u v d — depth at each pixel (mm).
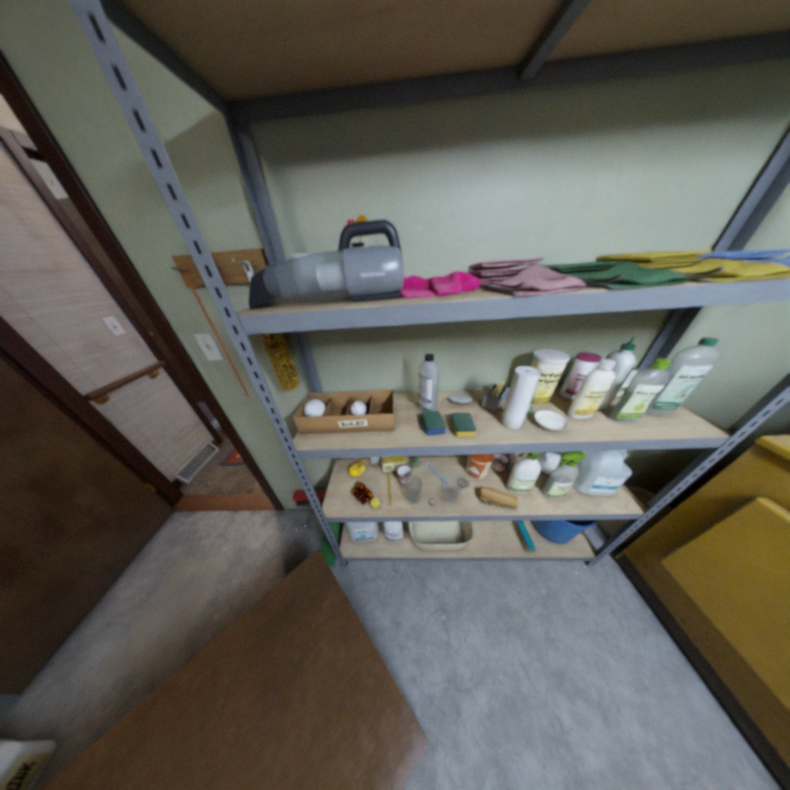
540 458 1028
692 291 426
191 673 657
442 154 563
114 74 294
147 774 528
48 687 938
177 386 1787
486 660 919
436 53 431
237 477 1814
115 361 1410
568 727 780
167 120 541
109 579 1213
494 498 920
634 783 692
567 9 346
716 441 645
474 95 508
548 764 727
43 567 994
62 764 786
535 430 712
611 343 830
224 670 657
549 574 1144
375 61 438
